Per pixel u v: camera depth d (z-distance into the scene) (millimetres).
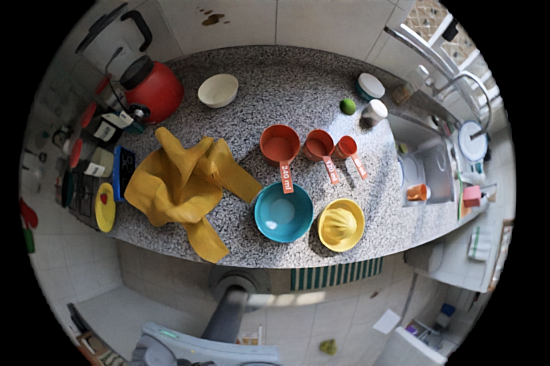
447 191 386
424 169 559
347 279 1099
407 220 327
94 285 593
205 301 1074
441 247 714
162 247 319
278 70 398
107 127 291
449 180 373
